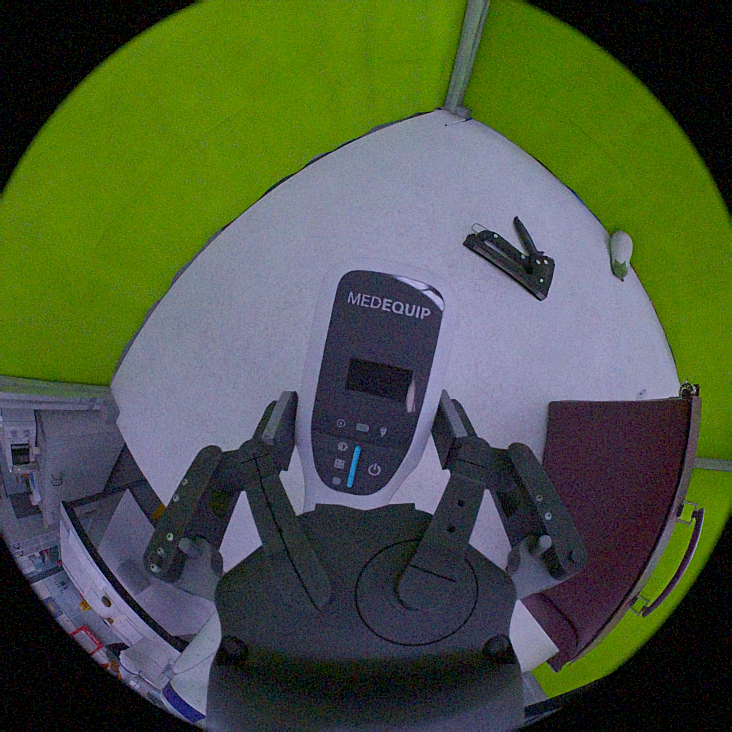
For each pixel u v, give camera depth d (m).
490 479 0.081
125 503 0.926
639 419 0.138
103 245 0.187
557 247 0.371
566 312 0.355
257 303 0.365
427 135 0.412
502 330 0.353
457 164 0.397
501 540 0.311
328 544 0.054
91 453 0.796
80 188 0.088
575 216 0.384
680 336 0.274
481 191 0.387
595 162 0.256
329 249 0.373
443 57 0.222
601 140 0.180
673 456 0.075
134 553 0.871
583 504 0.192
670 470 0.074
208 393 0.350
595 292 0.359
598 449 0.197
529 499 0.060
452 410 0.105
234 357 0.355
